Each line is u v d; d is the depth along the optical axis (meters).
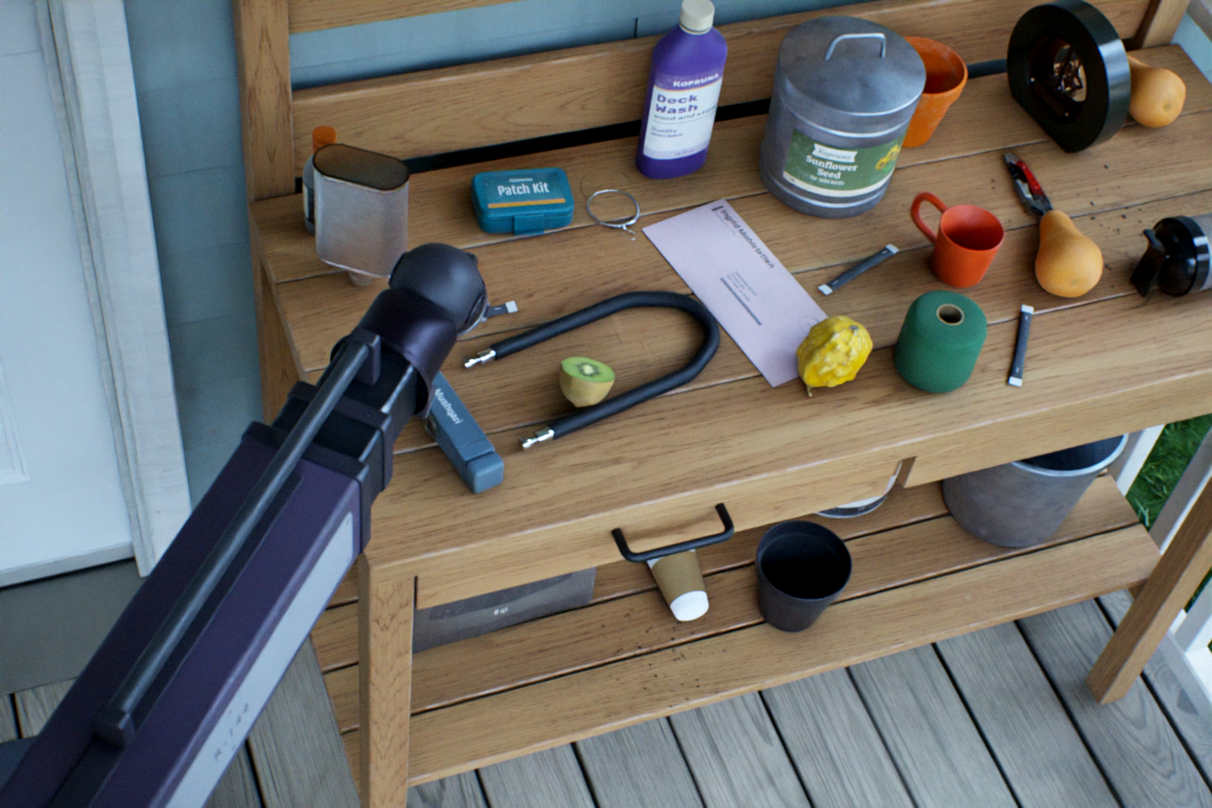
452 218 1.845
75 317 2.126
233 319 2.052
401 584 1.662
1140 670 2.517
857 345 1.712
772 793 2.427
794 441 1.711
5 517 2.367
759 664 2.236
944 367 1.728
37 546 2.438
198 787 1.147
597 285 1.809
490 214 1.813
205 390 2.131
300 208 1.830
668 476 1.668
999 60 2.170
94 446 2.319
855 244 1.887
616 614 2.258
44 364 2.169
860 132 1.806
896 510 2.410
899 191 1.945
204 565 1.160
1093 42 1.913
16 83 1.837
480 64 1.838
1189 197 1.992
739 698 2.513
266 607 1.179
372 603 1.670
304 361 1.706
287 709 2.424
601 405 1.692
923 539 2.385
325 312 1.747
